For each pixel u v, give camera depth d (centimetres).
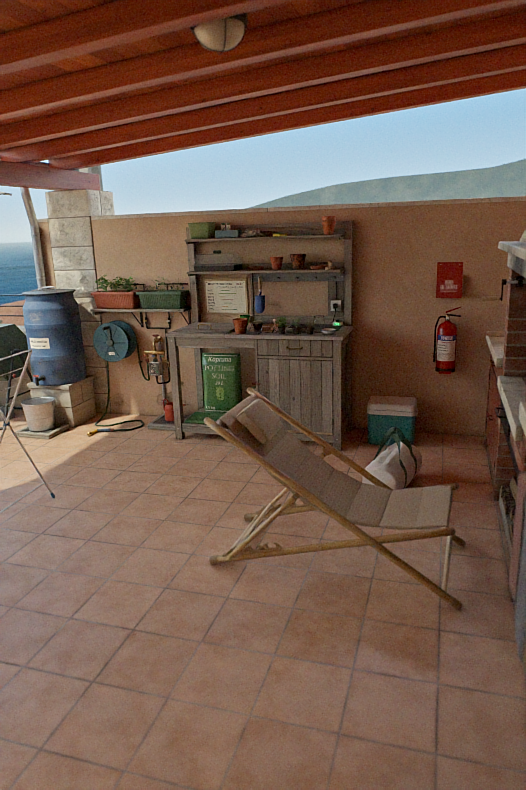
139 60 293.6
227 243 494.7
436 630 248.4
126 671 231.0
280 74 334.6
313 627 253.1
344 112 445.2
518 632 179.8
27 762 191.6
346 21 262.5
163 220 505.6
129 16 228.3
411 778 181.6
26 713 211.7
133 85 300.1
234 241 492.5
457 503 361.6
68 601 277.0
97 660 237.5
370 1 257.7
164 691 220.1
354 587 280.4
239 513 358.6
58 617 265.4
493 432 391.0
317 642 243.7
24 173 460.8
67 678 228.2
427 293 459.0
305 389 448.2
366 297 473.4
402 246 455.1
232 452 458.8
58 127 382.0
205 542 326.2
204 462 440.6
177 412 485.8
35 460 456.0
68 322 513.7
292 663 232.3
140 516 359.0
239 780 183.0
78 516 361.7
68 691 221.6
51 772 187.7
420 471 410.9
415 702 210.9
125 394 563.2
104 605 273.1
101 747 196.5
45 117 382.7
